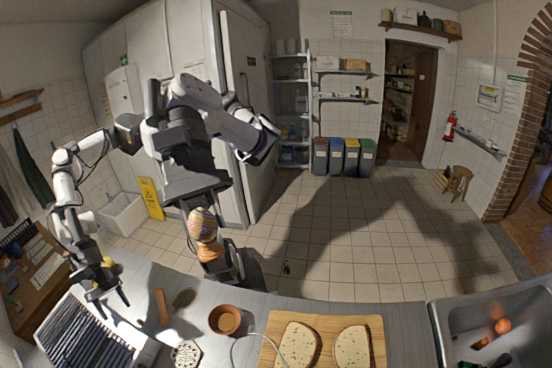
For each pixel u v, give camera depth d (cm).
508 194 131.1
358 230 186.0
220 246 27.8
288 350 33.7
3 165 66.3
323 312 44.2
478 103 156.6
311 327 39.3
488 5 90.2
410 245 158.0
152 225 208.8
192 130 28.6
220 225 27.4
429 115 263.1
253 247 178.2
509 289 30.8
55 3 60.6
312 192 253.2
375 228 185.2
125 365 25.4
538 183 192.0
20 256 44.2
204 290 51.6
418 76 298.0
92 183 176.9
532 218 132.8
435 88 235.4
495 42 103.2
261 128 48.5
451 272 120.9
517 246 112.2
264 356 33.5
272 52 252.8
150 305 45.1
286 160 309.0
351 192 246.1
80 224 33.6
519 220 140.1
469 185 191.4
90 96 157.5
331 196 242.4
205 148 32.3
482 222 158.0
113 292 46.5
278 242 182.2
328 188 258.7
